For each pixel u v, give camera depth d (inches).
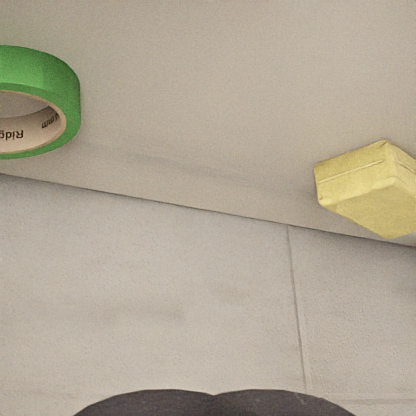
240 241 29.34
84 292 25.09
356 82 21.15
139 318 25.89
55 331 24.09
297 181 26.86
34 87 18.21
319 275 31.03
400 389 31.50
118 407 2.61
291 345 29.06
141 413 2.58
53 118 20.66
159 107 21.58
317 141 24.23
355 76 20.86
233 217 29.53
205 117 22.30
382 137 24.31
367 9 18.11
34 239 24.72
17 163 23.91
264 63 19.97
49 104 18.98
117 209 26.81
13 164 23.94
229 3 17.56
